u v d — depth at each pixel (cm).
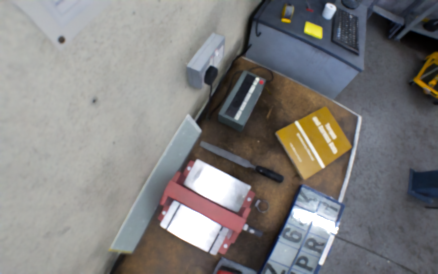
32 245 23.5
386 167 158.1
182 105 61.1
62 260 31.4
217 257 61.7
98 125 29.7
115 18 22.4
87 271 43.0
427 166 158.8
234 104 75.1
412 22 204.1
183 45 43.8
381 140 168.0
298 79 94.9
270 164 73.7
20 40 13.6
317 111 79.6
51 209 24.8
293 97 84.2
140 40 29.7
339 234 137.6
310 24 74.9
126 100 34.2
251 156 74.7
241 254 62.2
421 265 127.5
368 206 145.3
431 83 187.9
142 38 29.9
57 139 22.2
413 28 210.4
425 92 183.0
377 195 148.6
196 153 74.5
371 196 148.4
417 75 203.3
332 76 81.3
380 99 185.7
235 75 87.2
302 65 85.8
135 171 50.4
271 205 68.4
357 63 69.6
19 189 18.8
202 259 61.3
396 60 210.8
